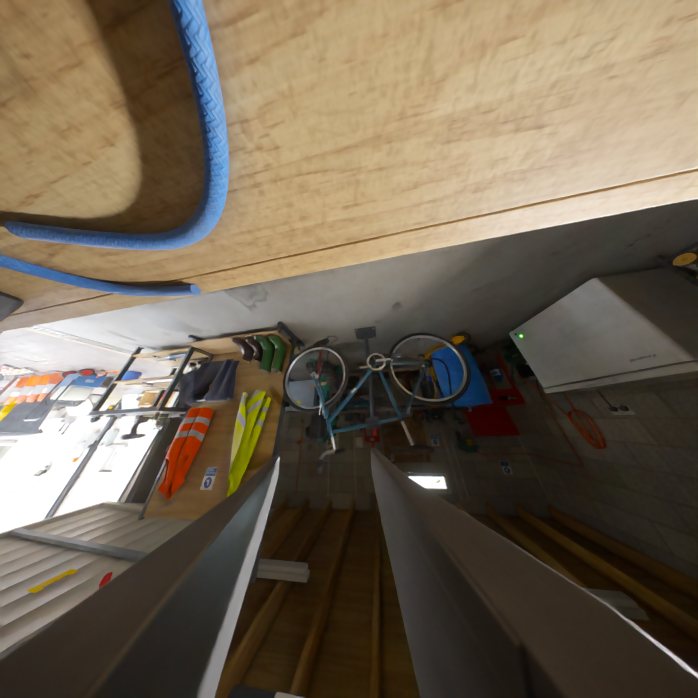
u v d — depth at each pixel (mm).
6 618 784
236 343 1606
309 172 78
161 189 81
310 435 2180
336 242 109
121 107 60
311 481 2814
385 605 1230
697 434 1127
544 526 1850
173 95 59
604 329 1146
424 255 995
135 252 110
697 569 1184
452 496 2405
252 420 1360
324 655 982
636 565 1438
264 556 1631
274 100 60
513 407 2631
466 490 2392
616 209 100
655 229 909
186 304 1301
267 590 1382
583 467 1794
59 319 173
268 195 85
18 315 164
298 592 1354
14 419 3713
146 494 1953
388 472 64
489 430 2632
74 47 51
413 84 59
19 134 65
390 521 59
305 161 75
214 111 57
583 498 1827
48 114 61
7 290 134
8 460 4439
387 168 78
